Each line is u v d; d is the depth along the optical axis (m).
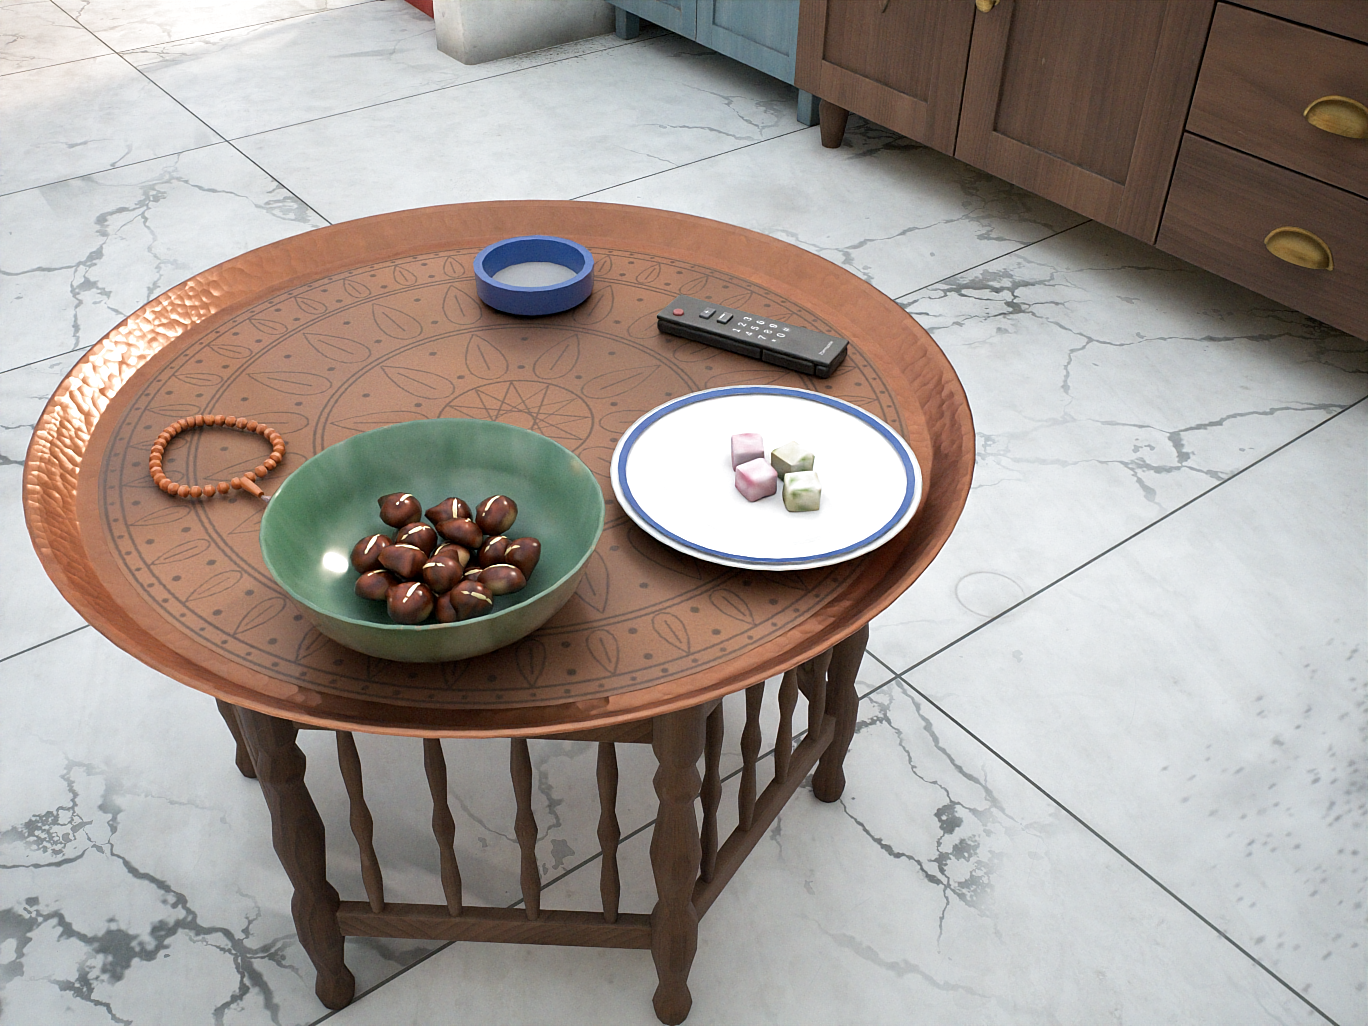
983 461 1.783
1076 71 2.035
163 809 1.307
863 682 1.456
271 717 0.919
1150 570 1.611
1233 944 1.203
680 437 1.042
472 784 1.337
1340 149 1.748
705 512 0.982
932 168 2.527
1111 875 1.260
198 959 1.177
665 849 0.990
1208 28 1.835
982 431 1.839
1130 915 1.226
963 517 1.687
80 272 2.162
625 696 0.843
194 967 1.171
